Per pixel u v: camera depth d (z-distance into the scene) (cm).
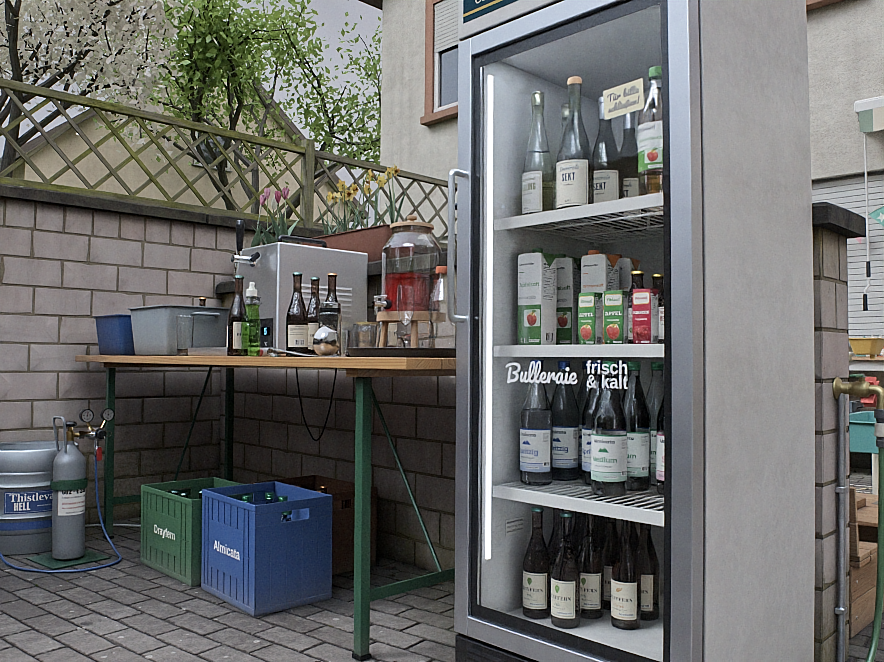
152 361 272.0
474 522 173.2
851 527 203.3
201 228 385.2
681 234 137.5
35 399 328.2
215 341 293.3
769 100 162.2
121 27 618.9
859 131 544.2
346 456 312.4
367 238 310.1
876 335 541.2
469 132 177.0
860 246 548.5
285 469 344.5
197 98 1188.1
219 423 389.7
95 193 358.0
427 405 279.1
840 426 185.3
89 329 345.0
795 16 175.0
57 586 247.4
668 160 141.1
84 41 580.2
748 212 152.8
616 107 149.6
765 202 159.0
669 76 140.2
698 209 138.1
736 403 146.8
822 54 564.3
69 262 339.5
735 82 150.4
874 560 219.7
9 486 285.1
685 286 136.6
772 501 158.1
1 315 319.2
